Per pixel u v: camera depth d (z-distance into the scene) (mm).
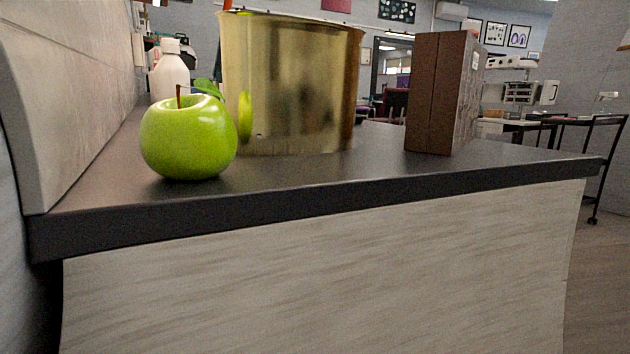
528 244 447
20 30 199
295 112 382
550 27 3402
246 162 346
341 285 310
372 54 6324
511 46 8049
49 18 251
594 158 468
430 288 372
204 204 235
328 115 406
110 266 216
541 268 472
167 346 245
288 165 340
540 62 3470
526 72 3312
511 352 475
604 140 3093
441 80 415
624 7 3047
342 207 292
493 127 2992
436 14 6771
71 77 273
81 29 342
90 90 341
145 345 237
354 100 437
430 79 422
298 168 329
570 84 3265
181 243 233
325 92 396
